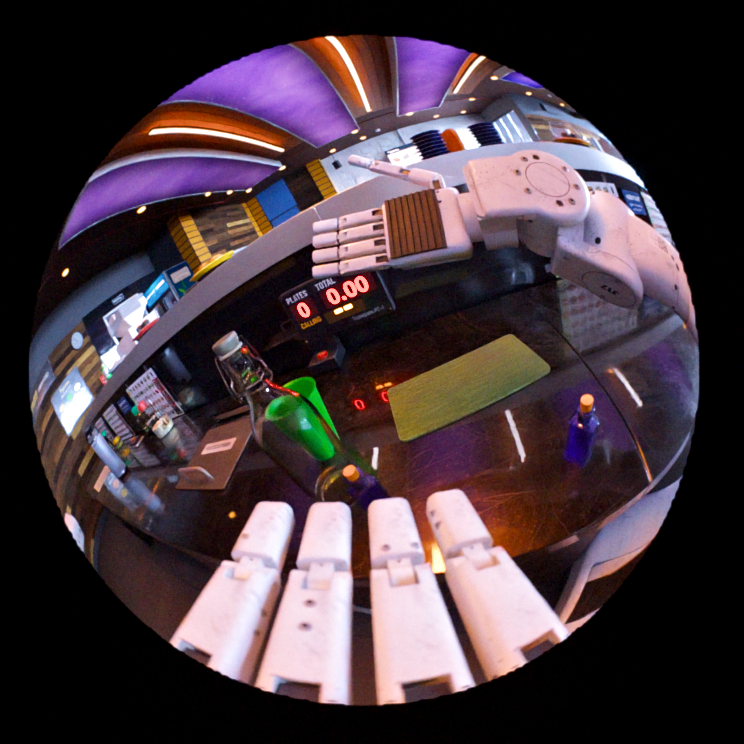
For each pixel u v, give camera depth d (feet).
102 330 9.386
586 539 0.761
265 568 0.181
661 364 0.628
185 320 2.152
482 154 1.230
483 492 0.805
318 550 0.205
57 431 5.006
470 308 1.868
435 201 0.767
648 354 0.727
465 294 1.873
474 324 1.674
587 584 0.755
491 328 1.551
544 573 1.090
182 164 5.886
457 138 2.794
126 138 1.602
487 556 0.175
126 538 4.800
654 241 0.284
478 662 1.076
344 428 1.426
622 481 0.500
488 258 1.699
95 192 2.453
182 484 1.609
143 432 3.415
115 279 10.415
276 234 1.701
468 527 0.216
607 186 1.019
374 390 1.587
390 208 0.847
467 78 6.004
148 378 2.700
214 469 1.599
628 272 0.408
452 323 1.809
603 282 0.532
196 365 2.515
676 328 0.605
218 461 1.660
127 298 11.362
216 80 1.891
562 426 0.824
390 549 0.203
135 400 3.013
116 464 2.279
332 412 1.593
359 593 1.228
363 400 1.555
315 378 2.046
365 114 10.932
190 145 5.766
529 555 0.562
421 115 13.364
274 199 19.732
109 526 5.705
